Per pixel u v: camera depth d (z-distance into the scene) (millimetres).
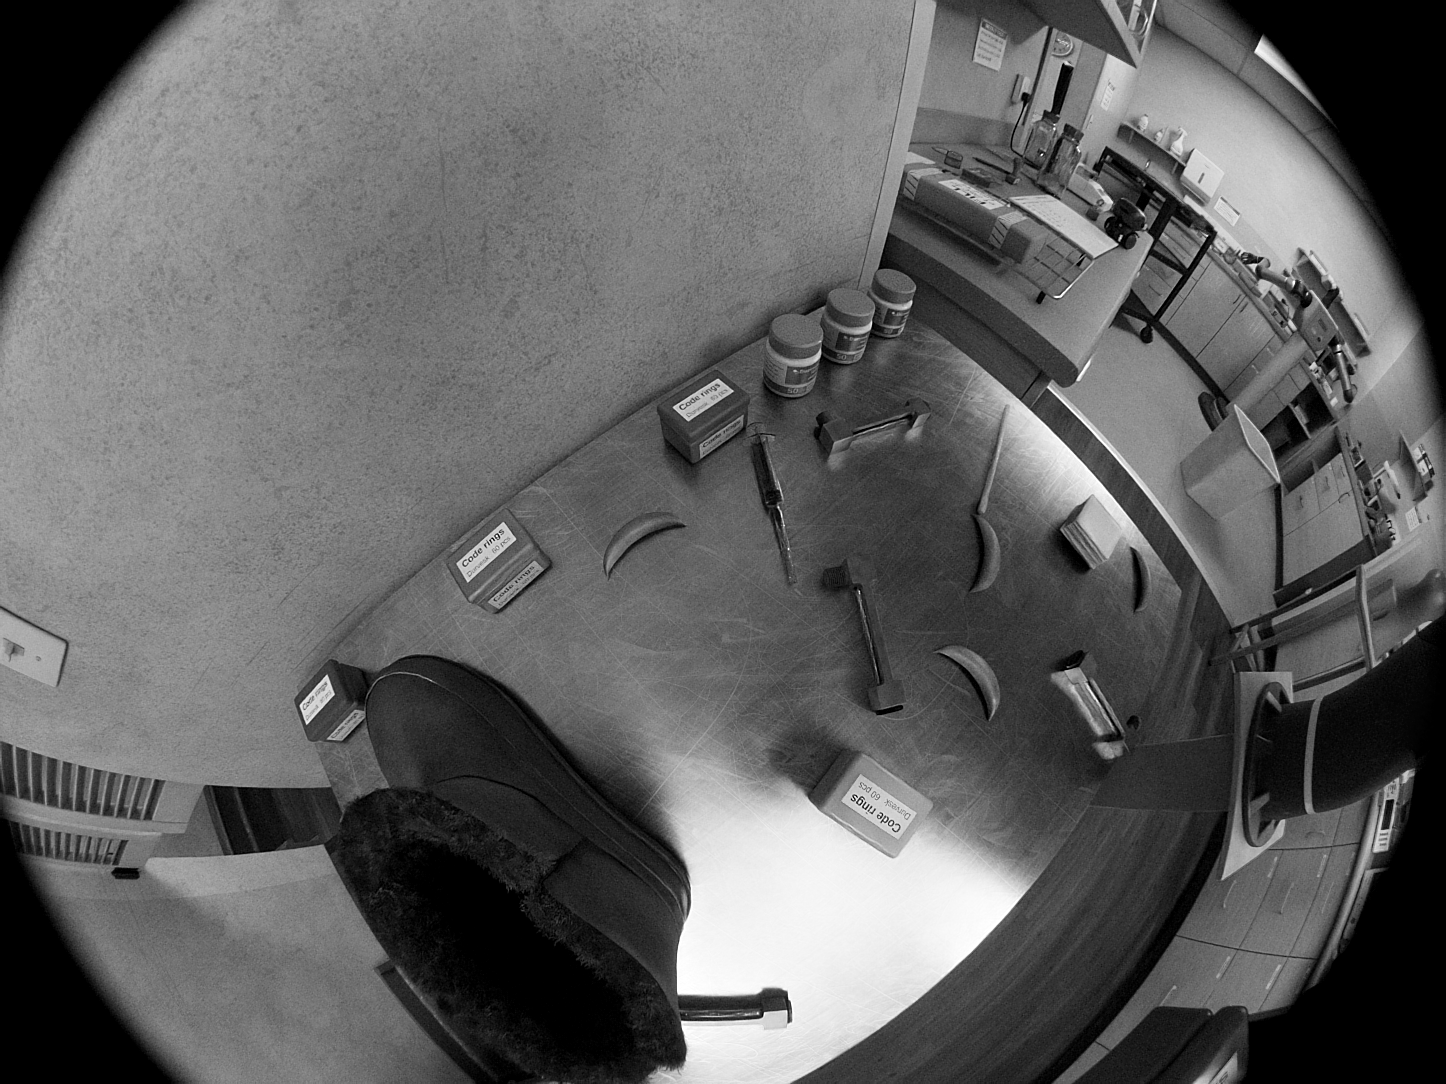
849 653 285
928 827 233
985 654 277
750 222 304
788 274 389
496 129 139
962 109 631
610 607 303
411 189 137
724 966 201
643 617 300
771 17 139
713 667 285
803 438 354
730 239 309
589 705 277
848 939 204
